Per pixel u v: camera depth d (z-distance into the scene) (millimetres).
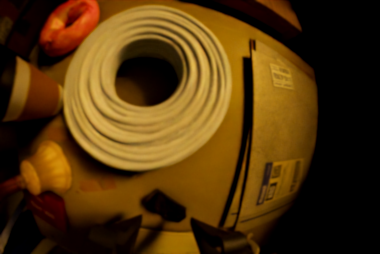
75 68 79
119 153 88
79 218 118
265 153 171
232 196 177
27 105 53
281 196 184
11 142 253
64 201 113
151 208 148
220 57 112
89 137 81
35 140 102
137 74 145
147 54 137
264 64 173
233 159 176
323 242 125
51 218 89
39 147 98
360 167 161
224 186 173
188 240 155
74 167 123
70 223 111
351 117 145
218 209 171
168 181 154
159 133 96
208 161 167
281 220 215
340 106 803
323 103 862
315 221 244
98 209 129
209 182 167
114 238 51
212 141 168
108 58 91
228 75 113
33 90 57
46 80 77
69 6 81
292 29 190
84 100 81
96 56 83
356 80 547
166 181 154
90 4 94
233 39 178
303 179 204
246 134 181
